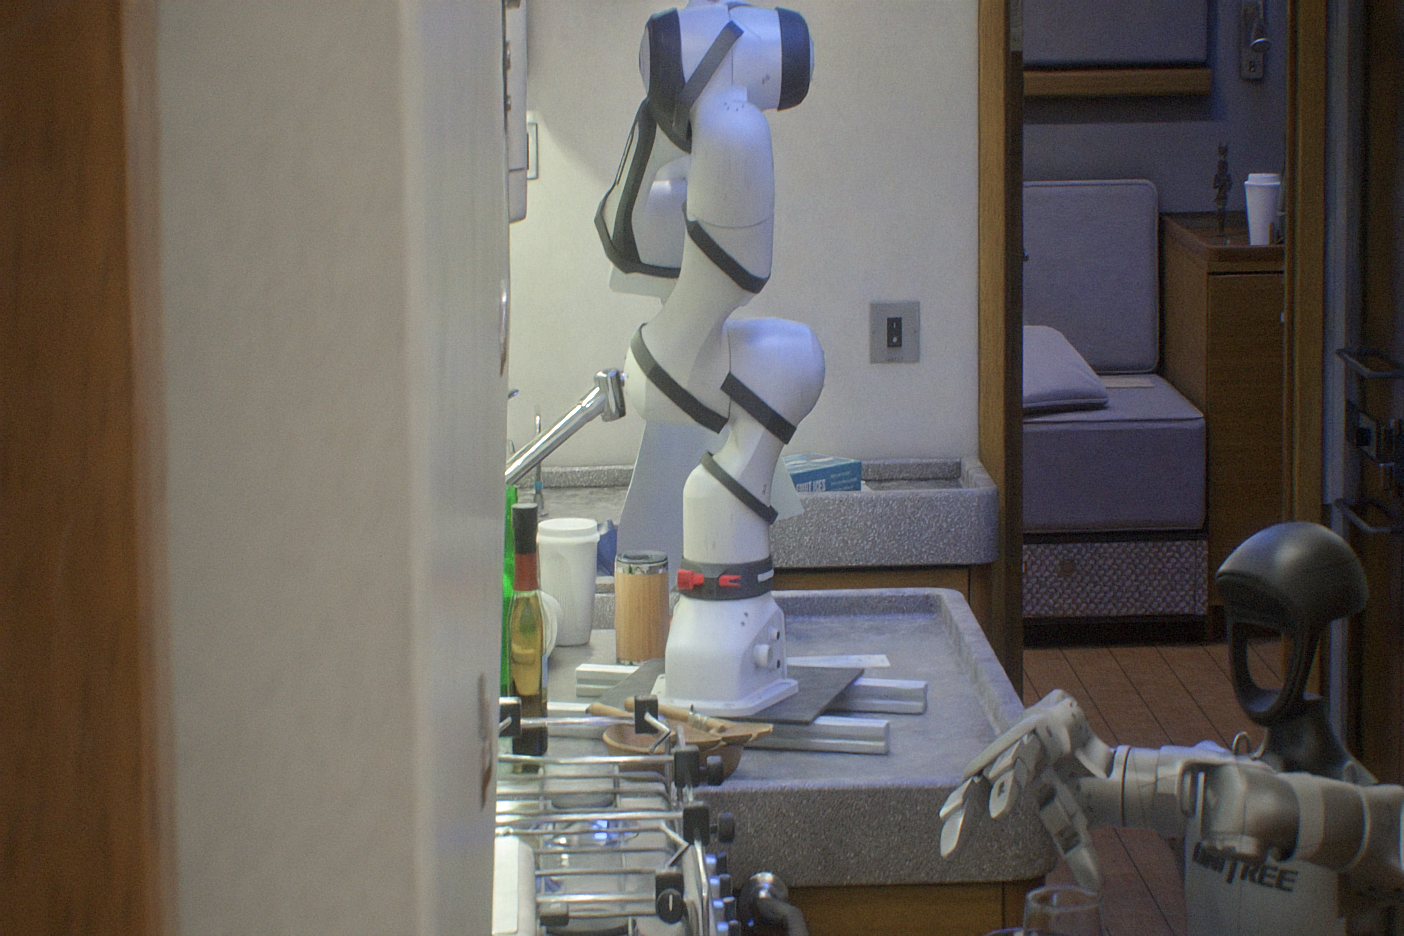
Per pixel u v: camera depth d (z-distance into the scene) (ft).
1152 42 32.880
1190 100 33.100
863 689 16.531
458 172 3.659
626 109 21.807
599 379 19.409
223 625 2.409
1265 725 11.952
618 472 21.978
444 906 2.740
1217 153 33.164
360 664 2.415
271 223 2.380
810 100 21.842
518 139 14.517
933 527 21.012
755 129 15.666
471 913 3.779
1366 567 21.576
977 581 21.114
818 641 17.919
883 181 21.913
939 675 17.197
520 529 15.391
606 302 21.932
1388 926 11.956
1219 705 29.073
